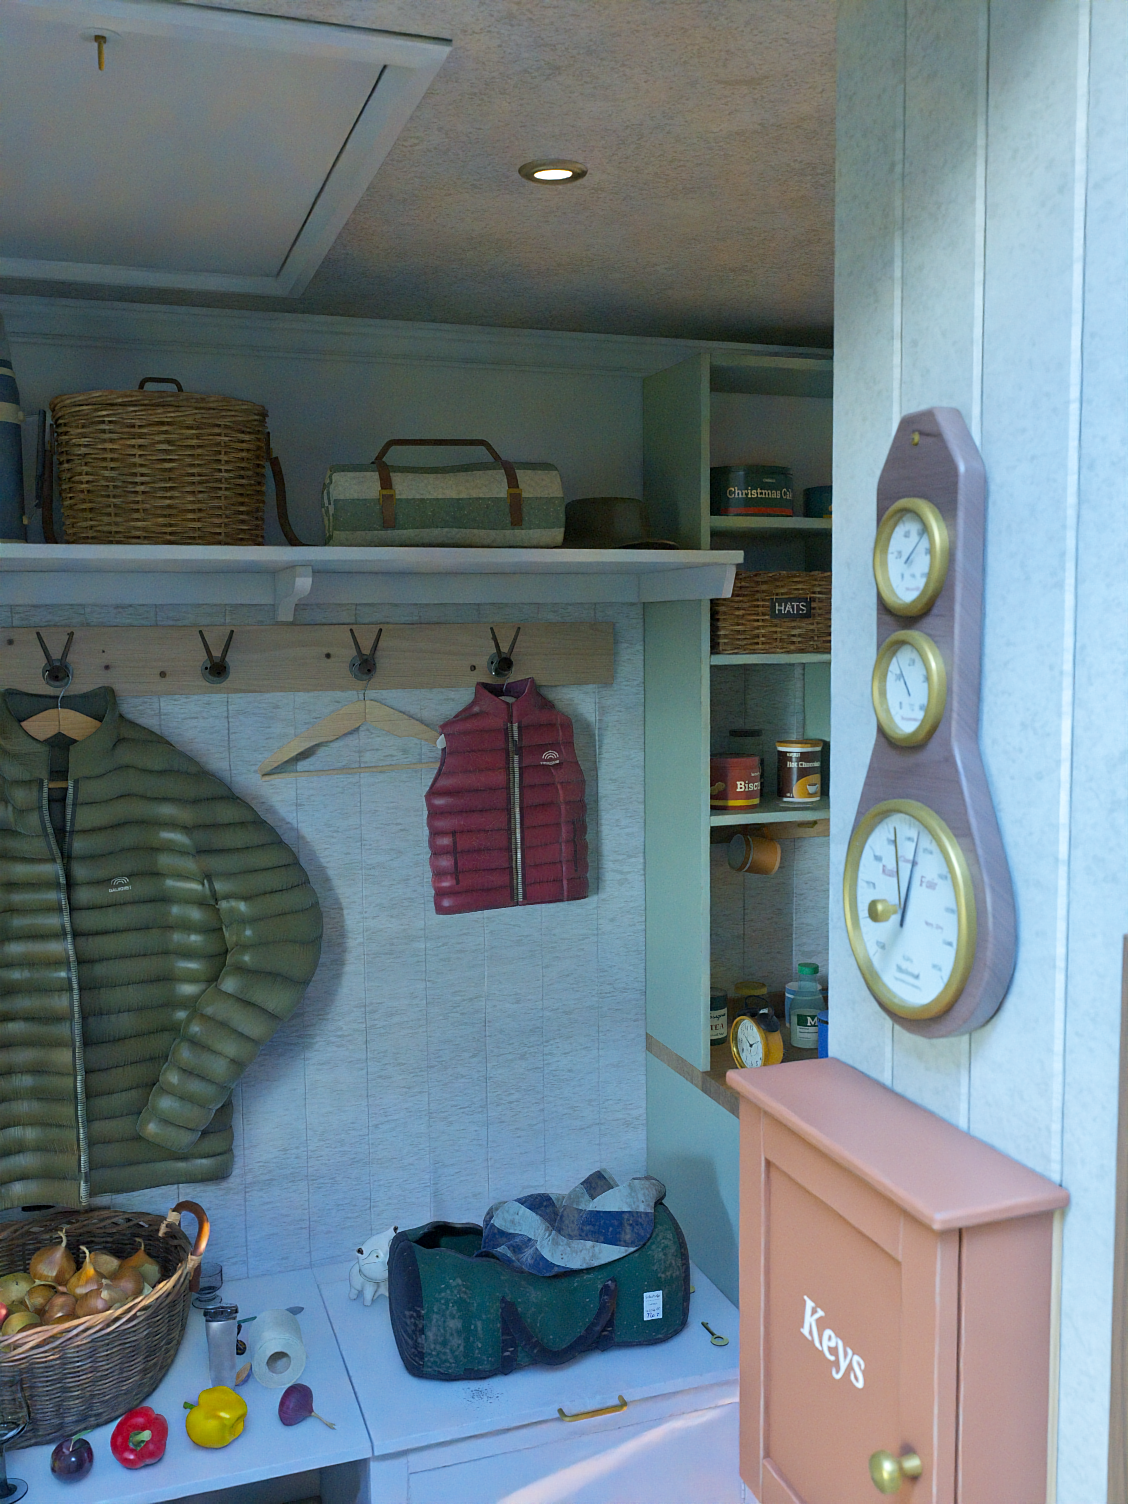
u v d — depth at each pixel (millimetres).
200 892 2536
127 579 2520
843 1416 945
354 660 2664
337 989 2740
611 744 2892
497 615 2783
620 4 1310
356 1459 2162
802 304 2538
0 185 1822
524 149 1702
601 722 2880
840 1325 944
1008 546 869
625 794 2913
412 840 2765
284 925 2593
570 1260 2338
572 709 2856
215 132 1636
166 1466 2116
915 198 950
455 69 1457
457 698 2771
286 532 2374
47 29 1352
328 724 2630
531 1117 2905
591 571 2740
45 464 2261
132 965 2516
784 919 3070
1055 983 844
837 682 1077
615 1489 2367
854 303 1030
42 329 2445
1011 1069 889
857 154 1017
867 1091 1017
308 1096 2739
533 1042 2892
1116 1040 795
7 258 2174
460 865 2710
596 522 2538
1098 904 804
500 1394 2304
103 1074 2501
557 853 2783
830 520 2699
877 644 970
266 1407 2274
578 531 2559
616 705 2888
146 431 2200
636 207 1942
